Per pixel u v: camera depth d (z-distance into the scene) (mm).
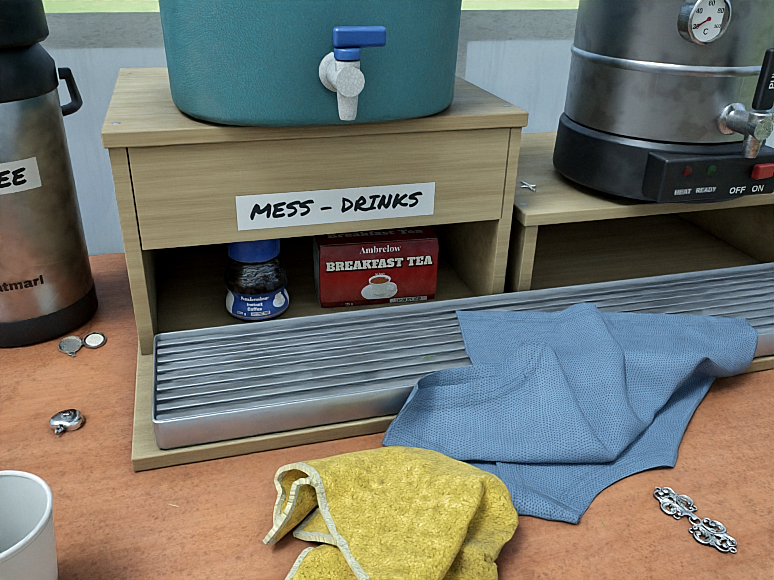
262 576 489
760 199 831
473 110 702
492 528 500
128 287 874
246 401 638
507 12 1056
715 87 706
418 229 820
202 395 610
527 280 797
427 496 503
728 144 740
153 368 635
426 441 610
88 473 577
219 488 564
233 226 674
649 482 581
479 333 705
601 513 548
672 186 731
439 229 938
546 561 505
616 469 591
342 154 671
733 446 624
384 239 791
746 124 691
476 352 672
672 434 624
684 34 680
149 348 707
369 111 628
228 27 575
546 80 1120
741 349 693
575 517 534
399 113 639
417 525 485
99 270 915
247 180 657
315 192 680
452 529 474
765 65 662
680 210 806
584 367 652
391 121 665
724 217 999
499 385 623
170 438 575
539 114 1144
